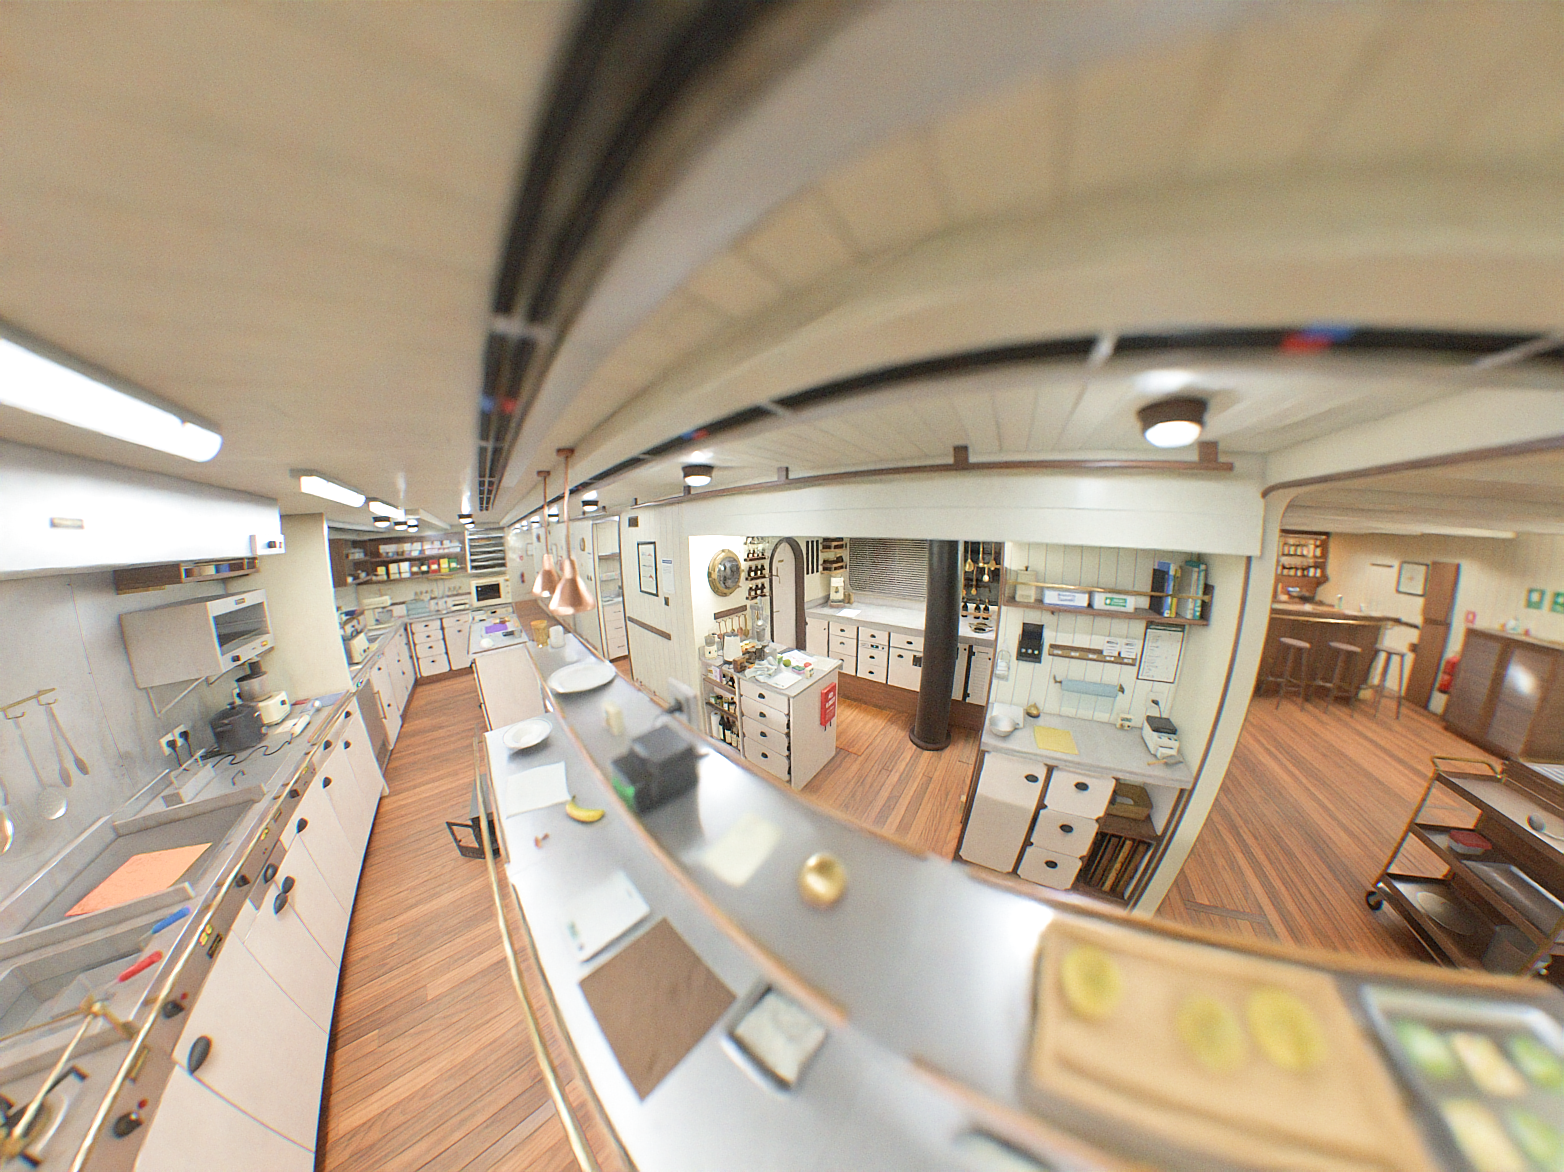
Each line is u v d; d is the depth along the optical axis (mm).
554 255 194
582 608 986
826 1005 227
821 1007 227
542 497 1568
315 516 1030
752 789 632
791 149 137
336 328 172
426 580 3337
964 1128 111
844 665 3622
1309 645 1362
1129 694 1134
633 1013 366
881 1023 209
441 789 1575
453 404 464
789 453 1316
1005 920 298
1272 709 1589
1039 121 106
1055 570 1367
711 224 198
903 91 95
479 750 2124
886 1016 215
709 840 492
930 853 1557
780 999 403
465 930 804
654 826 509
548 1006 323
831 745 2568
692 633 2642
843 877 389
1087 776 1003
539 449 907
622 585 3483
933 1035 186
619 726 790
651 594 3006
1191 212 102
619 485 1911
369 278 147
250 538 447
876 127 119
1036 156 132
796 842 495
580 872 676
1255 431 405
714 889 395
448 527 3379
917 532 1382
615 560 4913
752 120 116
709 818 544
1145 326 205
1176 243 118
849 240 263
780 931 332
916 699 3133
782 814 563
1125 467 736
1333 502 540
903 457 1355
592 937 496
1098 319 222
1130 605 1051
